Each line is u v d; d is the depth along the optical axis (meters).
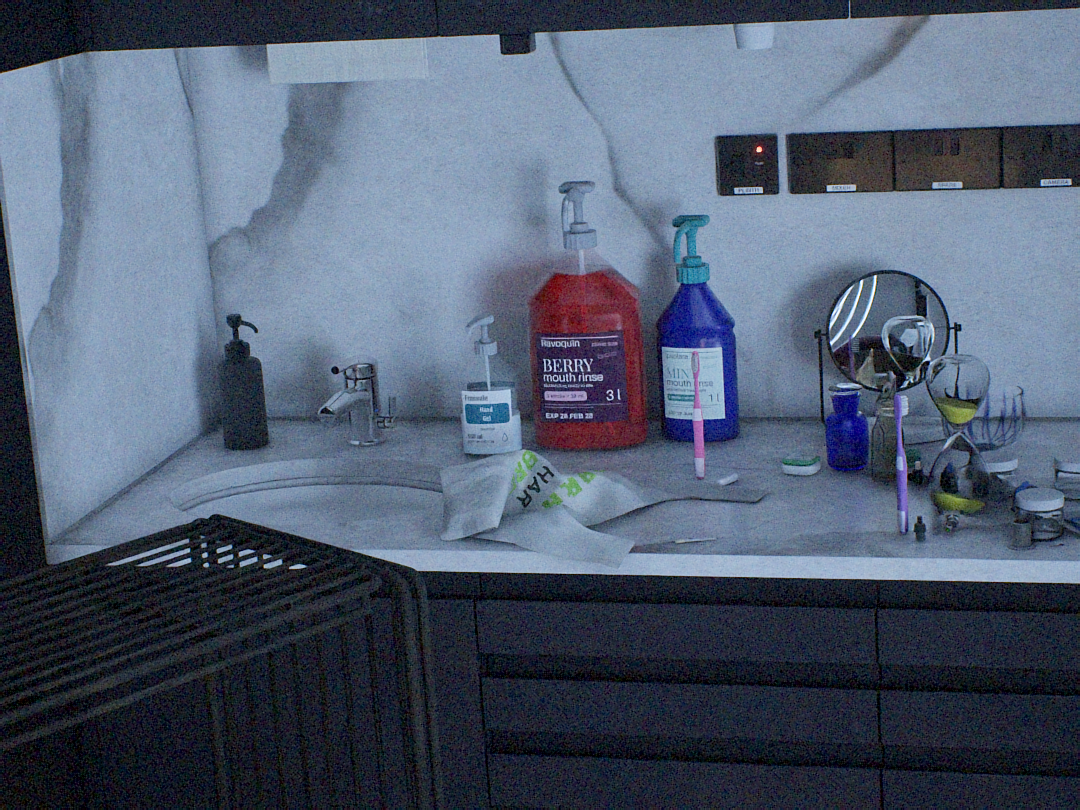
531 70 3.242
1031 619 2.661
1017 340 3.173
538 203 3.291
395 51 3.182
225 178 3.400
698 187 3.227
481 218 3.318
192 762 2.991
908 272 3.186
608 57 3.210
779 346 3.259
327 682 2.911
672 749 2.852
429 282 3.364
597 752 2.879
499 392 3.169
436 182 3.321
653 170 3.237
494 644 2.839
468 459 3.194
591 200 3.271
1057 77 3.067
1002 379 3.193
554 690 2.835
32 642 2.090
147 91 3.228
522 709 2.853
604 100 3.228
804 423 3.261
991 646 2.681
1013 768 2.748
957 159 3.119
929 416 3.232
